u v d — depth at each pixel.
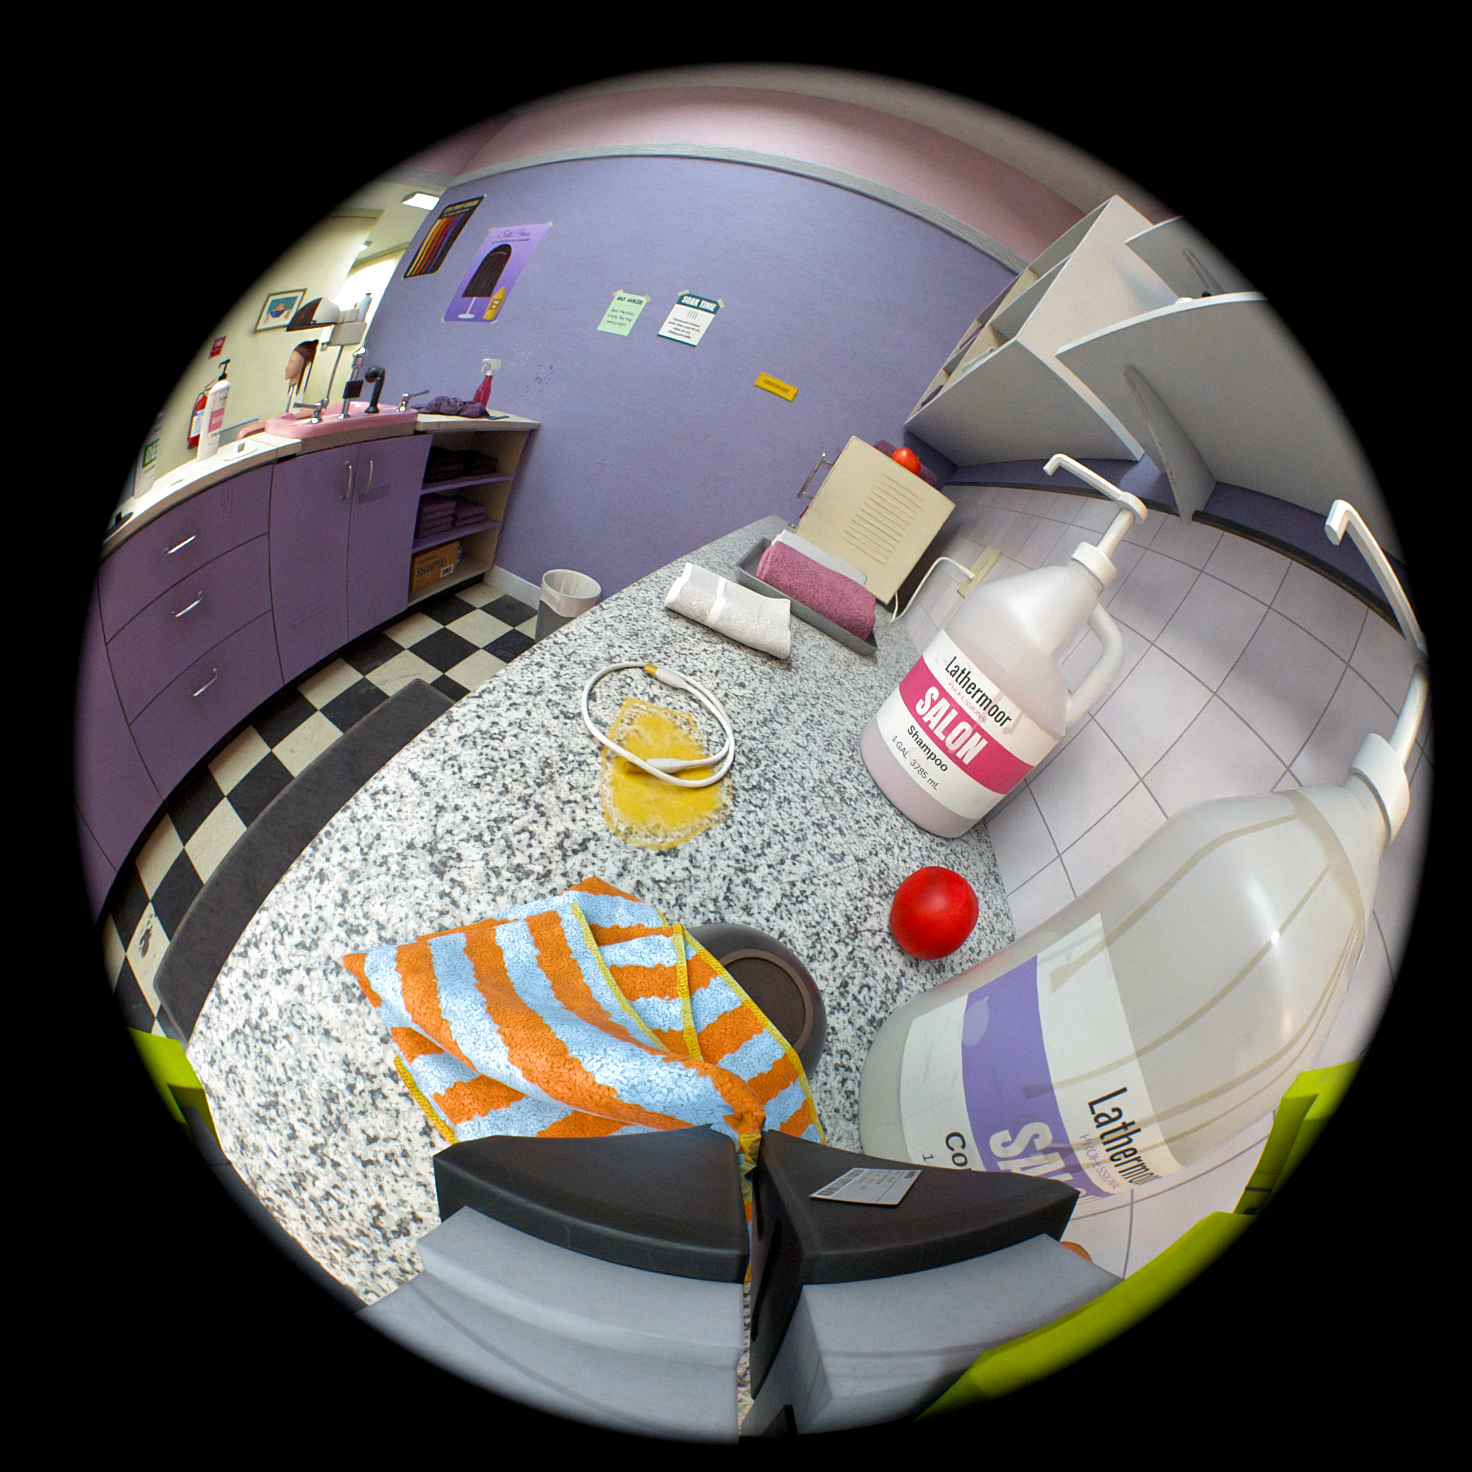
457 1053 0.079
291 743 0.775
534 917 0.148
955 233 0.590
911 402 1.147
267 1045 0.052
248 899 0.457
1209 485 0.209
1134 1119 0.057
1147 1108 0.055
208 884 0.366
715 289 0.963
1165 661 0.273
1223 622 0.203
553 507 1.586
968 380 0.537
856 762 0.404
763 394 1.228
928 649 0.369
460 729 0.211
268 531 0.469
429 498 1.208
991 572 0.710
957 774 0.336
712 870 0.237
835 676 0.534
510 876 0.174
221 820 0.481
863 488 0.896
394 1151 0.063
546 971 0.130
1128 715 0.307
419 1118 0.080
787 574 0.606
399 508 0.953
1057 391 0.362
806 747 0.378
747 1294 0.072
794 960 0.187
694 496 1.504
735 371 1.183
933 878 0.249
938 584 0.956
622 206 0.646
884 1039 0.185
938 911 0.232
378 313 0.772
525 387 1.246
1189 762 0.221
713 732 0.328
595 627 0.351
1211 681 0.213
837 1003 0.209
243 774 0.600
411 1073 0.088
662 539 1.625
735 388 1.226
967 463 1.119
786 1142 0.052
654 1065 0.075
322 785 0.785
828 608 0.622
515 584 1.812
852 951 0.241
